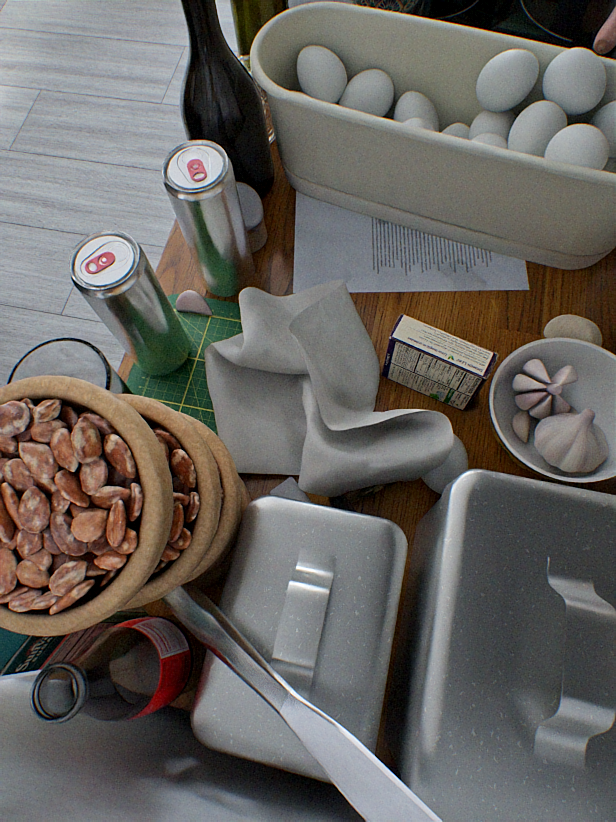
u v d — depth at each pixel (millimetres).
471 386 438
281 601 329
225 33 2022
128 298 391
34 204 1788
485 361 424
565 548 296
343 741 245
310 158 520
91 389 231
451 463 428
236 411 469
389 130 437
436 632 286
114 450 225
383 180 505
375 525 342
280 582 333
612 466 411
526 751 265
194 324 532
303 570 330
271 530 344
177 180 412
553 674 276
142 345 451
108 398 229
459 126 512
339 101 523
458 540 301
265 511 349
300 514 347
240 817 271
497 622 286
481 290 529
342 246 556
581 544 297
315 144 500
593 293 520
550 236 490
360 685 311
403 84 525
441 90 516
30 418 232
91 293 382
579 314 513
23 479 230
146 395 508
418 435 409
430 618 293
